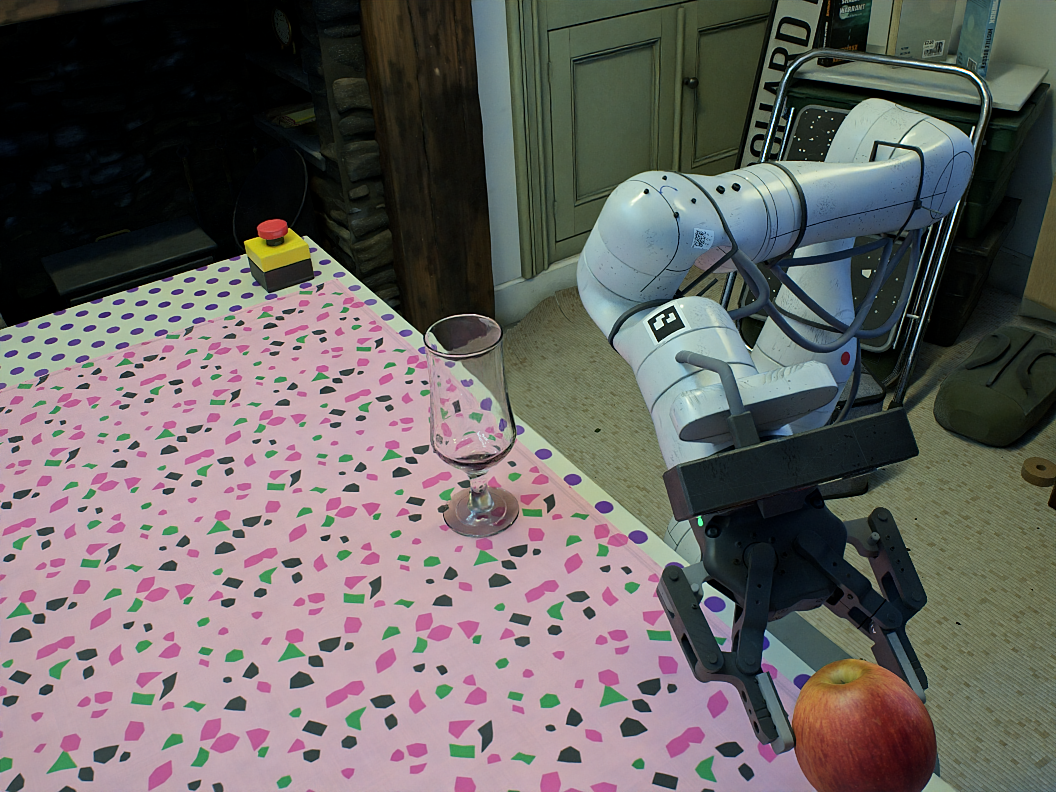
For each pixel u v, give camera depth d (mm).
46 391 1085
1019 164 2417
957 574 1716
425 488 907
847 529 521
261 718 694
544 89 2312
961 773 1381
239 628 769
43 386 1095
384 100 1937
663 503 1924
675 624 498
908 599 492
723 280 2700
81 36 2151
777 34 2563
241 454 966
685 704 687
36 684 728
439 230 2158
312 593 799
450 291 2254
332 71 1913
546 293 2585
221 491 918
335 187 2120
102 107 2243
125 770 661
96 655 751
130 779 655
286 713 697
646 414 2182
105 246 2092
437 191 2108
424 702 700
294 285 1275
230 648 752
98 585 818
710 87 2643
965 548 1770
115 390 1079
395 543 845
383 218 2134
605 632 748
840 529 514
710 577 509
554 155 2422
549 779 642
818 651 1222
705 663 473
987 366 2068
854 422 463
